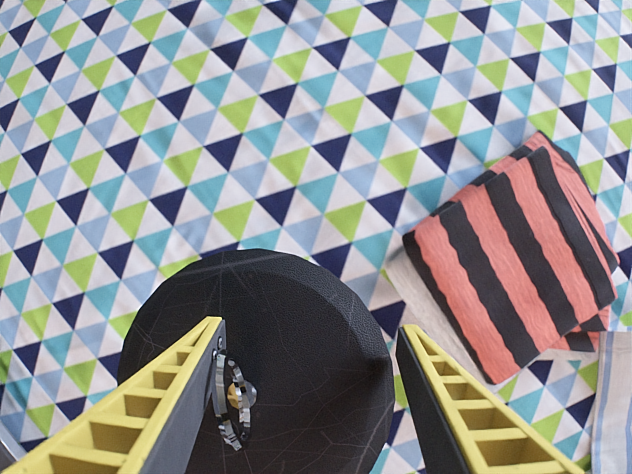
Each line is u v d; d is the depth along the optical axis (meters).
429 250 0.303
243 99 0.341
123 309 0.327
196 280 0.124
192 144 0.338
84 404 0.320
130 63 0.344
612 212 0.335
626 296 0.329
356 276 0.330
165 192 0.335
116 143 0.338
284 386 0.116
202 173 0.336
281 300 0.121
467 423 0.075
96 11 0.348
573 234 0.306
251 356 0.118
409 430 0.320
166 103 0.341
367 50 0.345
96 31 0.346
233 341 0.119
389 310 0.328
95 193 0.334
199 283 0.124
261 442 0.113
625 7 0.352
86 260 0.330
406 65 0.344
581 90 0.344
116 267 0.330
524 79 0.344
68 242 0.331
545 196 0.308
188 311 0.122
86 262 0.330
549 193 0.309
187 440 0.077
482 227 0.306
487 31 0.347
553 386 0.323
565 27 0.349
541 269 0.303
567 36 0.348
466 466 0.059
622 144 0.340
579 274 0.303
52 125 0.339
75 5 0.349
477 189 0.309
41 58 0.345
